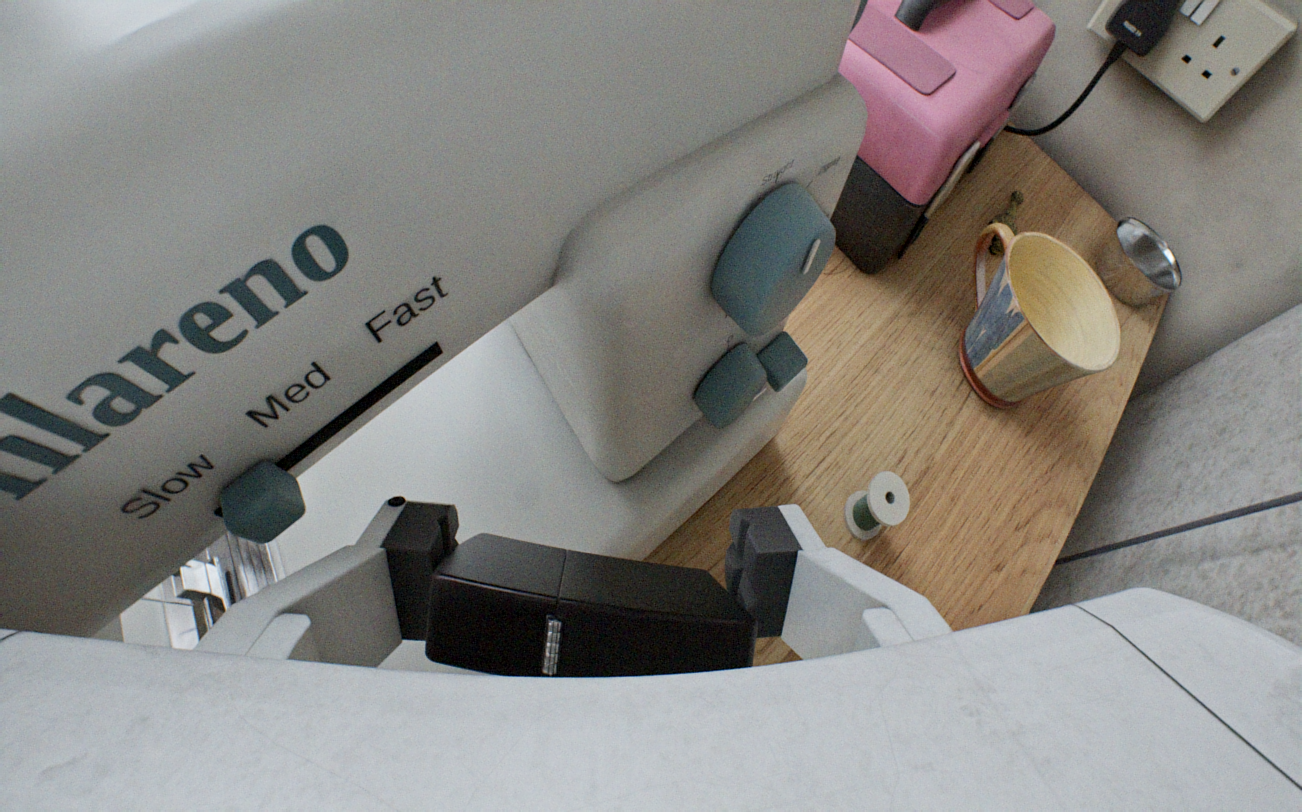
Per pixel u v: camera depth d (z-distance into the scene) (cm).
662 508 21.6
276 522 7.7
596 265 9.9
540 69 6.8
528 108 7.2
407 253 7.4
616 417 15.2
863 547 29.2
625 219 10.1
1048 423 33.9
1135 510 36.9
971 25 32.5
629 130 9.1
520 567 8.1
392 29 5.2
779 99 11.8
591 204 9.9
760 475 30.9
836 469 31.3
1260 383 32.1
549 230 9.5
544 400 23.1
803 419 32.7
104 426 5.1
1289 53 28.9
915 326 36.7
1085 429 33.9
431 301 8.5
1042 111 48.4
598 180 9.5
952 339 36.5
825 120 12.3
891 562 28.9
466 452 21.8
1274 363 32.0
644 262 10.3
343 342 7.5
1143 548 32.7
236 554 18.6
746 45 9.6
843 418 32.9
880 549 29.2
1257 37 28.5
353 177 5.8
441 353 9.5
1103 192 46.4
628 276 10.2
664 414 18.0
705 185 10.8
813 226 11.3
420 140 6.2
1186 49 32.7
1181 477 34.0
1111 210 46.5
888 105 28.0
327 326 7.0
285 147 5.0
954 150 27.4
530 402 23.0
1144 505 36.2
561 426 22.7
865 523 28.4
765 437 27.2
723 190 10.9
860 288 37.8
